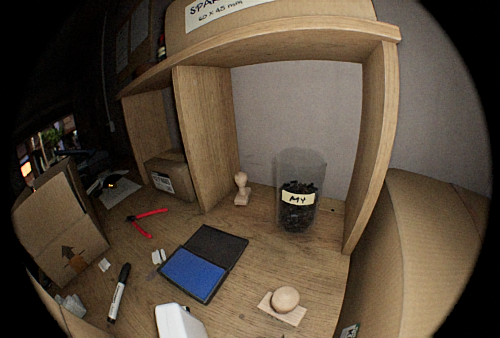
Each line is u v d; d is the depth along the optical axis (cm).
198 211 40.0
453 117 13.3
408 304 5.7
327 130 34.2
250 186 48.8
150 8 33.7
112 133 106.8
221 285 22.1
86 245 21.2
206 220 36.9
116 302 15.0
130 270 22.7
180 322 10.1
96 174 71.8
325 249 26.7
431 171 22.4
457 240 7.0
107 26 52.1
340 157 35.4
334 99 30.1
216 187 41.2
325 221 33.1
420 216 13.7
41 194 11.1
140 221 36.5
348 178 36.5
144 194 48.6
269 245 29.4
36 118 192.6
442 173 20.2
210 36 17.9
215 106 35.1
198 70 27.9
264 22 13.0
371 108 18.7
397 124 24.5
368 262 20.0
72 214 18.5
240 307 18.8
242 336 14.5
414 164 25.1
